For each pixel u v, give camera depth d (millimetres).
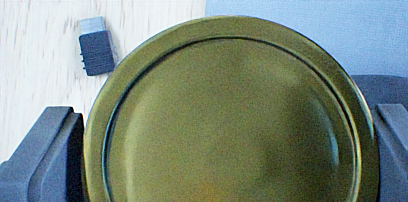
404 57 332
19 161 118
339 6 333
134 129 129
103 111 128
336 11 334
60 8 359
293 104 131
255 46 133
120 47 357
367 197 129
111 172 128
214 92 131
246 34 132
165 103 130
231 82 131
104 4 355
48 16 360
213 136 129
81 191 145
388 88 307
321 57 132
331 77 132
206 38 131
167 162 129
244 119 130
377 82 310
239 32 132
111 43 352
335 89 132
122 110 130
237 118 130
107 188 127
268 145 130
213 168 129
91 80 362
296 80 132
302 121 131
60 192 126
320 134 131
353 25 333
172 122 130
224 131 130
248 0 339
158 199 128
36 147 123
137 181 128
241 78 131
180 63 131
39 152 121
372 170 130
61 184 127
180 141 129
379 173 131
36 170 117
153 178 128
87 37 350
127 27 355
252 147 130
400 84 308
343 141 132
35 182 113
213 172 129
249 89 131
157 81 131
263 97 131
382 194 129
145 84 130
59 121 136
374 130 131
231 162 129
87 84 363
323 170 130
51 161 120
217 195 128
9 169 115
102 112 128
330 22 335
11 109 371
